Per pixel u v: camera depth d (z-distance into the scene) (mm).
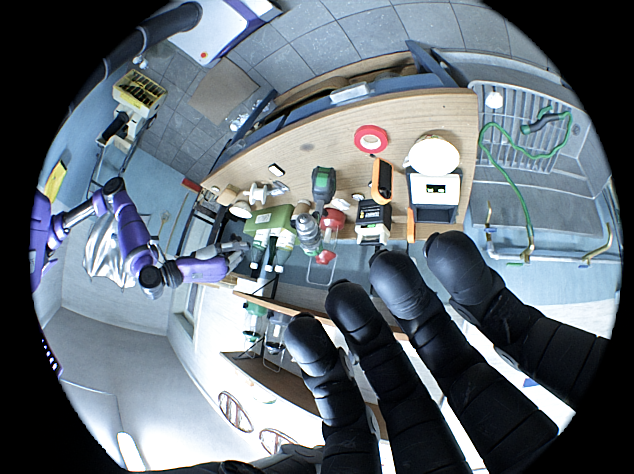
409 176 401
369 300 96
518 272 414
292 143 408
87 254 818
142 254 351
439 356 69
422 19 233
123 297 1310
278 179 579
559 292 269
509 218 452
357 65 583
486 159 514
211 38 284
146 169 1490
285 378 668
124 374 607
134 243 332
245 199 760
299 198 686
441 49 371
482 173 538
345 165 462
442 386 62
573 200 231
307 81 730
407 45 406
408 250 620
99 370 379
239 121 1169
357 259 777
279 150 439
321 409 79
